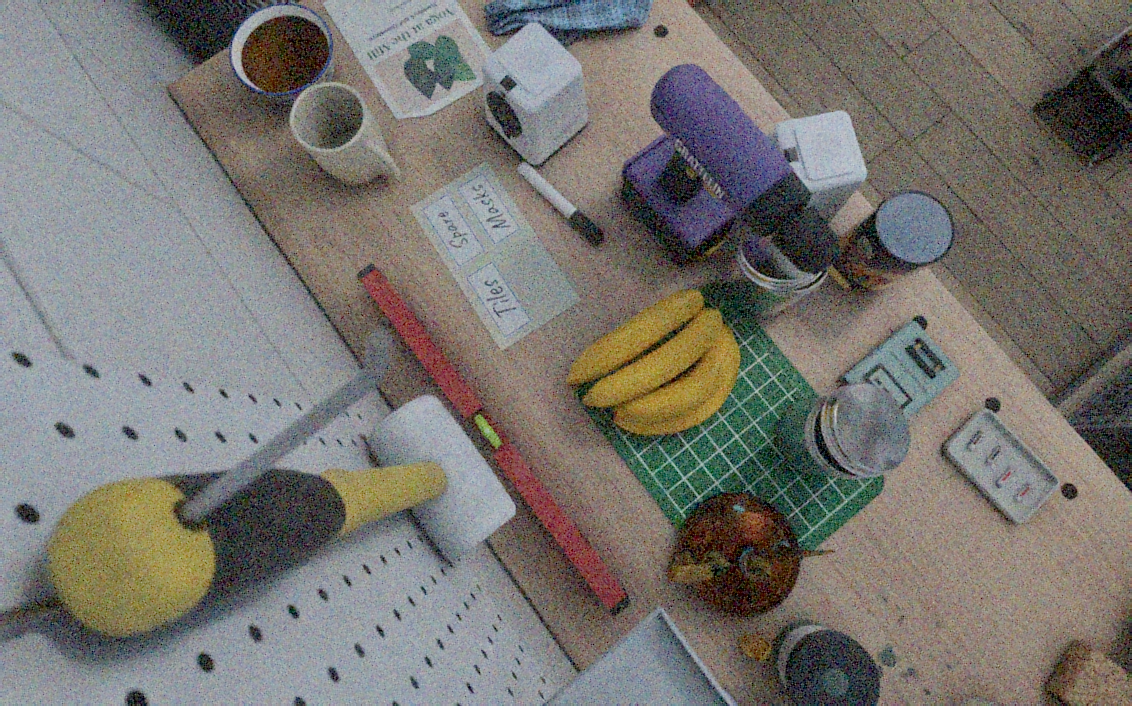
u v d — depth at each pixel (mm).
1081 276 1641
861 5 1792
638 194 677
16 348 211
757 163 493
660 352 601
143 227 389
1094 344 1607
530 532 656
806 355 691
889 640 636
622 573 648
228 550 140
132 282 324
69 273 274
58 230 291
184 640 156
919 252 659
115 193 386
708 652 634
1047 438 674
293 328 546
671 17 770
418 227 719
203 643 161
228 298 444
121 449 184
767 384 682
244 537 147
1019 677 629
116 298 297
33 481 148
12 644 117
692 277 708
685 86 507
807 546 651
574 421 677
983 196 1683
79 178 352
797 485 662
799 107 1733
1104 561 650
